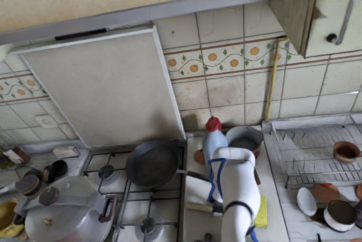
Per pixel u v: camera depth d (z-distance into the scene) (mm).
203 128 1102
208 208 827
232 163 531
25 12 300
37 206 746
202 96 965
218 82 912
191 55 834
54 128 1142
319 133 983
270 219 783
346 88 908
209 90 941
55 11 298
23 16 304
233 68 865
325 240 723
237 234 302
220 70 873
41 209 752
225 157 535
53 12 299
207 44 801
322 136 1000
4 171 1199
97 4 290
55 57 836
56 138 1197
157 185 916
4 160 1184
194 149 1057
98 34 763
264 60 837
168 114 1000
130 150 1171
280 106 990
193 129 1110
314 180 867
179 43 803
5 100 1023
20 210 751
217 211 742
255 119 1047
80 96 954
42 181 1105
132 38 775
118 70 862
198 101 986
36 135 1186
